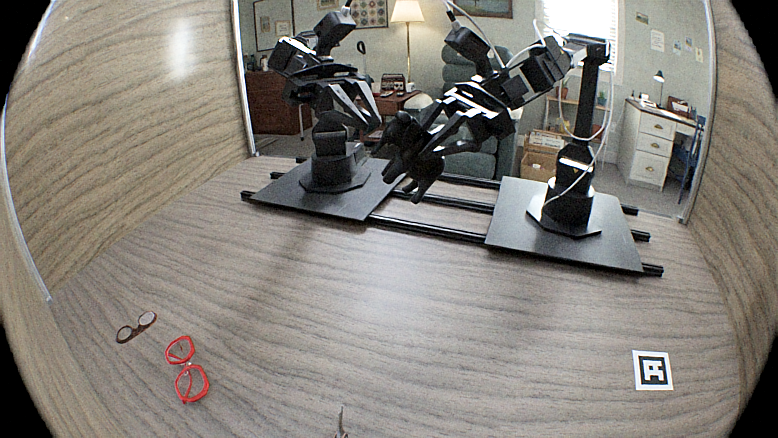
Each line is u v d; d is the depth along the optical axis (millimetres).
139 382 409
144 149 851
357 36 3549
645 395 359
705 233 625
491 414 396
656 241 704
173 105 920
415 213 877
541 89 421
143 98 798
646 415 327
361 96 474
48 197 529
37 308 284
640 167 2474
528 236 719
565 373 436
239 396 423
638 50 2379
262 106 3994
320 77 462
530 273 651
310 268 696
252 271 688
